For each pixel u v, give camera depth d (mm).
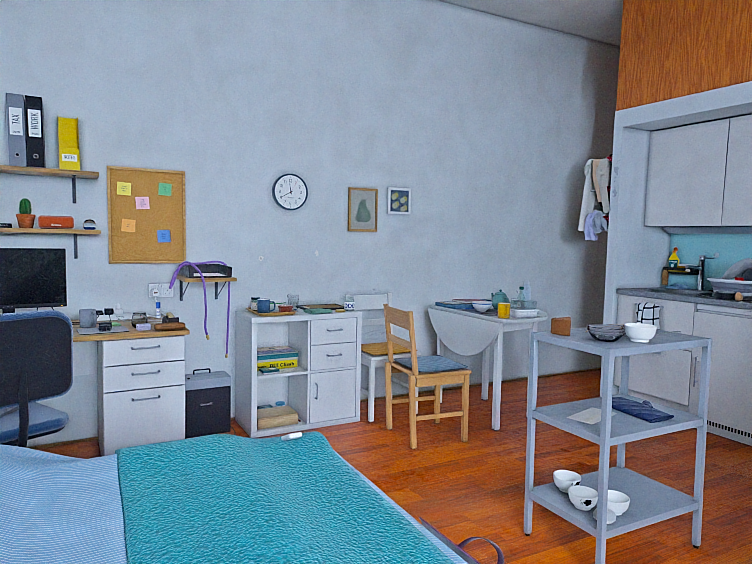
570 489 2341
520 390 4774
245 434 3607
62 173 3092
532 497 2418
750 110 3705
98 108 3354
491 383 4948
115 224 3436
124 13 3382
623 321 4348
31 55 3183
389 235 4358
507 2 4415
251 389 3516
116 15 3364
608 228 4389
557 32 5003
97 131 3361
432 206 4525
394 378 4304
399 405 4278
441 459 3264
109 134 3391
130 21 3400
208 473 1437
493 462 3239
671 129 4260
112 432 2965
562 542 2415
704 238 4390
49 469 1418
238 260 3815
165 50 3502
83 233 3159
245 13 3713
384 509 1347
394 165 4330
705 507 2774
